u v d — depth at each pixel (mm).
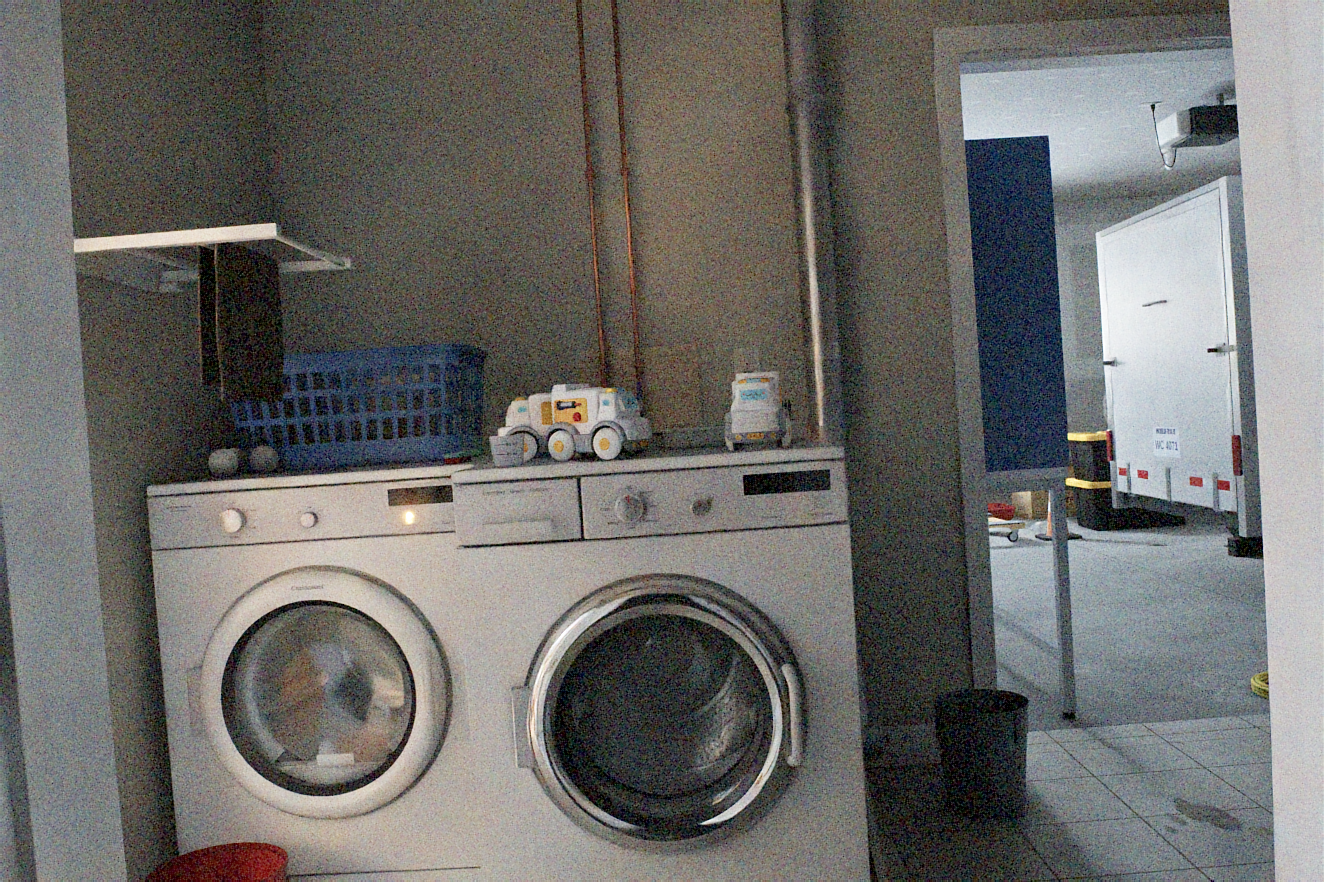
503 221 3130
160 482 2358
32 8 710
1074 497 8229
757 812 1852
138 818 2157
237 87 2919
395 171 3132
